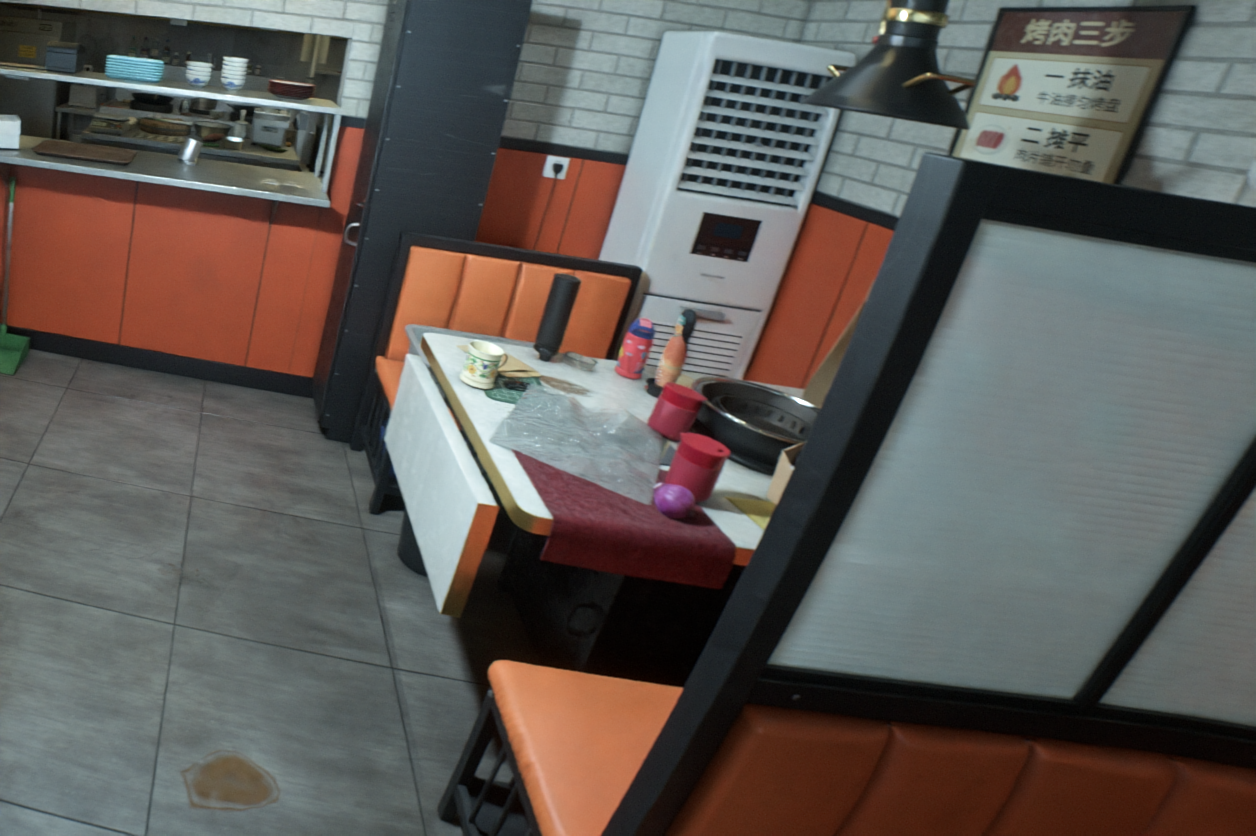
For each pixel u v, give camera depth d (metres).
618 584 1.562
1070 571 0.668
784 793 0.751
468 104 2.492
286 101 2.880
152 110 6.581
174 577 2.131
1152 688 0.682
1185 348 0.586
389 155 2.594
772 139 2.366
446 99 2.502
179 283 3.268
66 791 1.474
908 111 1.286
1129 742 0.688
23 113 6.919
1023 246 0.598
